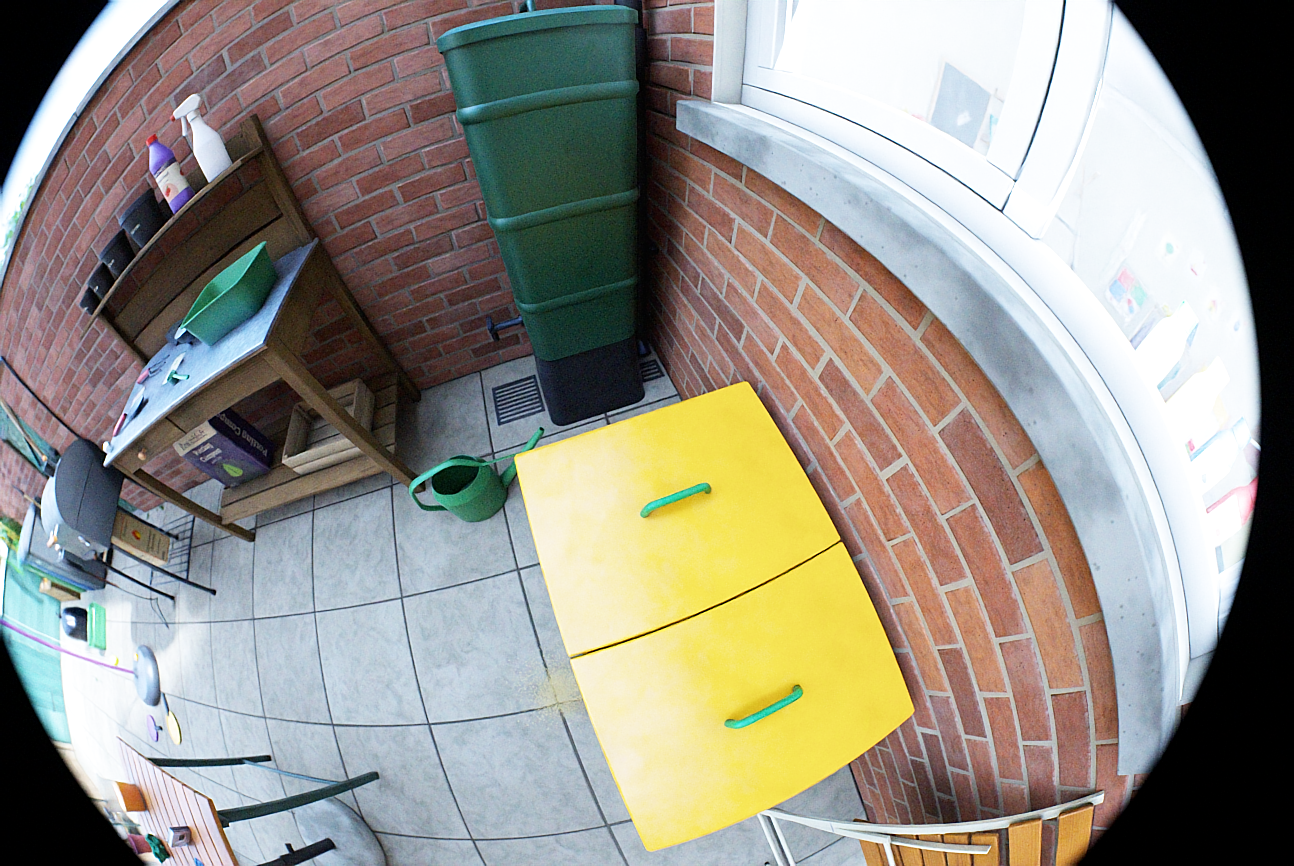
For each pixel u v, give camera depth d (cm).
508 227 71.5
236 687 72.3
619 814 63.8
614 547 61.8
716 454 70.5
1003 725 18.9
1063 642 14.0
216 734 53.6
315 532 117.2
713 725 43.3
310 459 102.6
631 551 61.3
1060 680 12.2
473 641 96.8
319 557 111.3
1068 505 15.0
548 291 90.0
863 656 45.6
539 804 66.0
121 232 29.3
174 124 26.5
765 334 73.5
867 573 56.7
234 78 30.9
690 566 59.0
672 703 46.2
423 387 152.8
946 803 22.4
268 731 65.1
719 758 39.8
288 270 70.9
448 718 81.8
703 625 53.2
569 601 56.9
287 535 115.9
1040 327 18.4
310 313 75.8
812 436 67.5
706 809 34.3
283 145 55.6
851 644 47.4
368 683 85.8
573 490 68.3
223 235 60.8
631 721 44.9
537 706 85.4
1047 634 16.9
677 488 67.2
